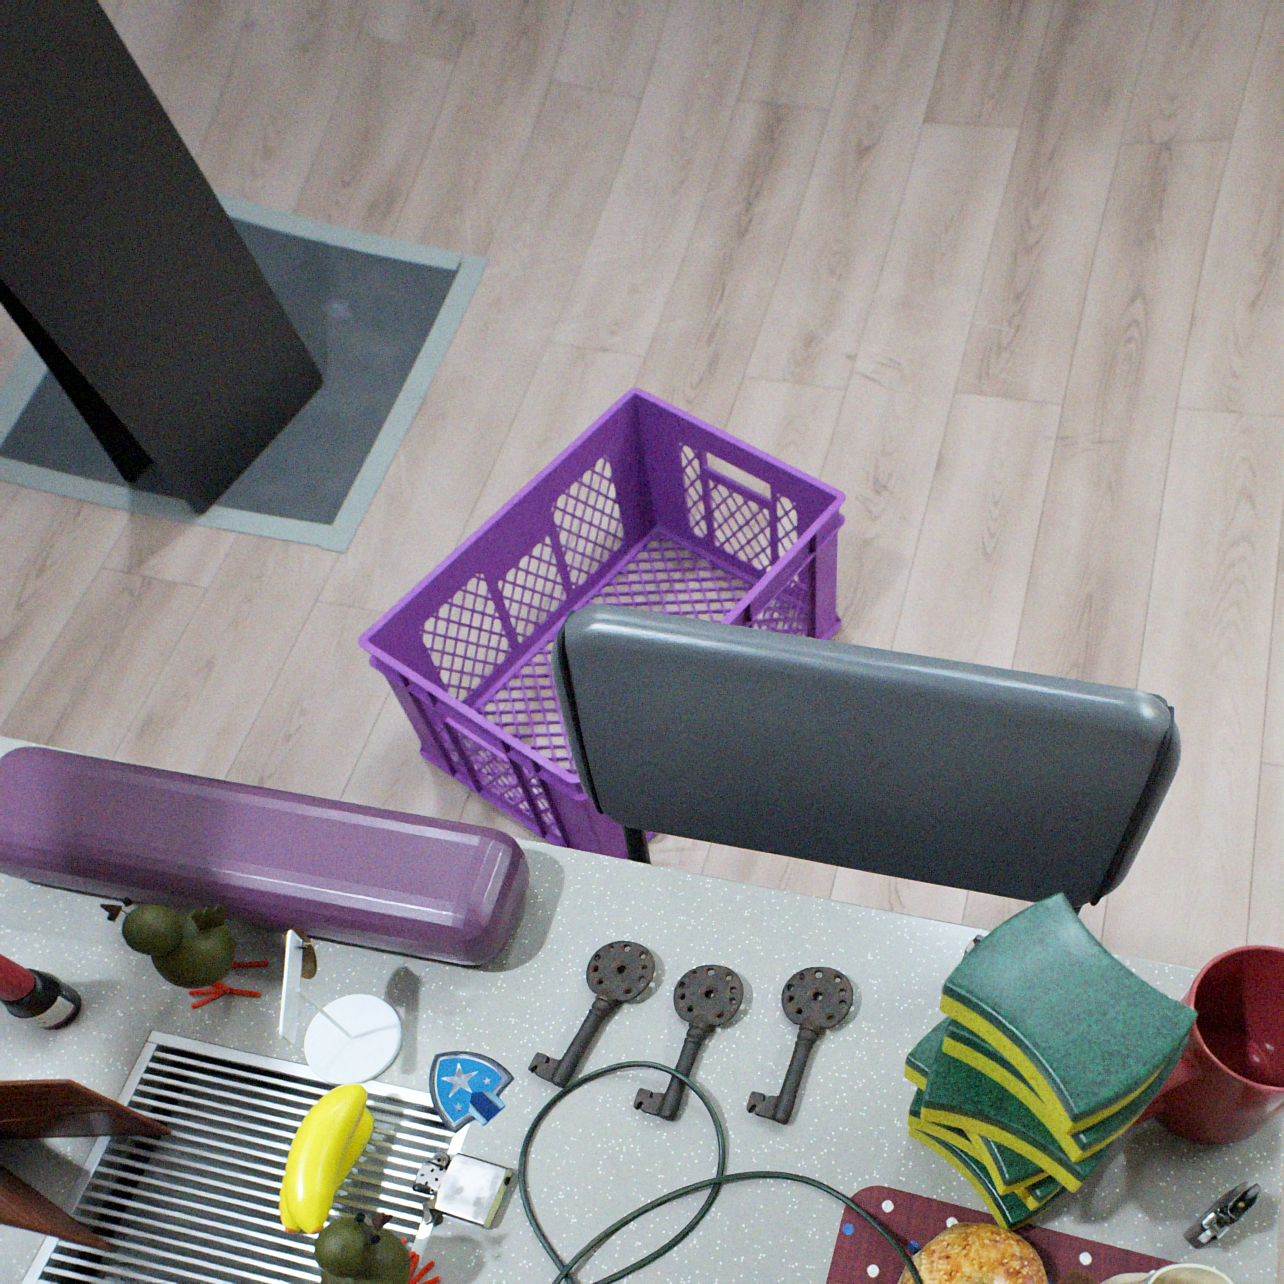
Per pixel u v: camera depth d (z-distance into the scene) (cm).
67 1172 63.2
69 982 68.1
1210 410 188.0
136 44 231.8
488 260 212.3
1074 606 172.8
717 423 192.8
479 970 67.1
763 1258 59.3
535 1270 59.6
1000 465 185.6
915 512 182.3
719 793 74.4
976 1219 59.3
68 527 189.1
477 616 177.8
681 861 157.7
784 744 68.5
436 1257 60.2
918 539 180.0
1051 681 61.7
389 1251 55.1
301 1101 64.3
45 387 201.2
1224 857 153.7
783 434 191.0
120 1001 67.4
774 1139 61.9
